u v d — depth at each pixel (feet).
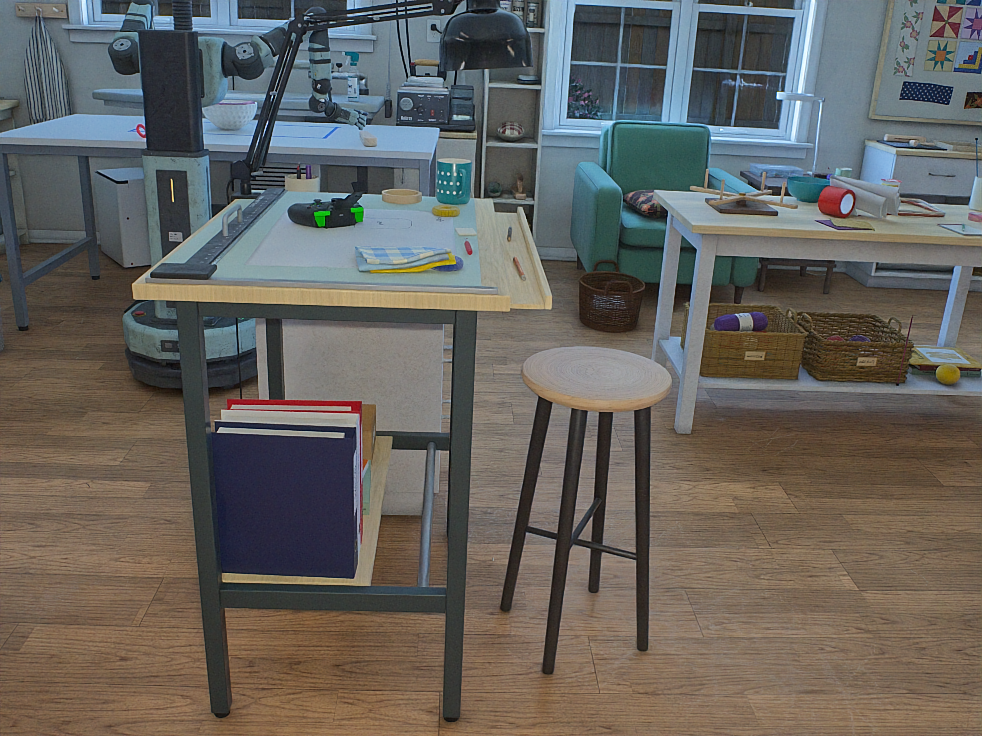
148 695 5.952
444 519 8.272
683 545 8.041
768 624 7.008
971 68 16.402
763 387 10.122
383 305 4.672
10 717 5.683
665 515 8.524
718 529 8.326
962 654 6.741
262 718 5.818
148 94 9.646
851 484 9.281
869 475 9.491
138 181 15.153
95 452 9.151
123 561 7.383
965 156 15.680
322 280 4.771
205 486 5.190
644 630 6.575
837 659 6.639
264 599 5.494
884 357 10.246
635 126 15.551
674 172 15.690
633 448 9.849
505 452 9.613
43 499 8.232
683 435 10.223
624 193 15.733
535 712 5.997
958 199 16.788
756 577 7.613
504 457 9.502
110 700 5.886
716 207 9.986
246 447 5.317
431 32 15.953
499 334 13.198
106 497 8.328
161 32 9.421
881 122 16.813
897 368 10.300
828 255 9.600
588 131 16.749
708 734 5.871
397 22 15.291
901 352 10.231
